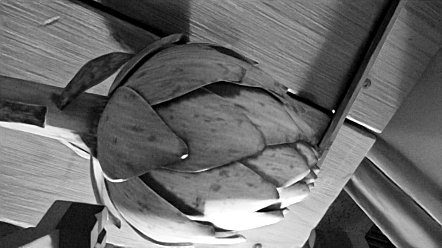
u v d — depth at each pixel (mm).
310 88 265
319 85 265
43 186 244
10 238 110
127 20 224
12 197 242
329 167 296
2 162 232
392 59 272
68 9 209
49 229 116
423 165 420
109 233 270
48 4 205
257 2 232
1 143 228
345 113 271
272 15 238
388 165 470
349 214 1514
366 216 1542
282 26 242
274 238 310
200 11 226
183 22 226
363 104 281
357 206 1508
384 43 265
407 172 439
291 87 261
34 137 231
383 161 478
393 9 249
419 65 279
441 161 404
